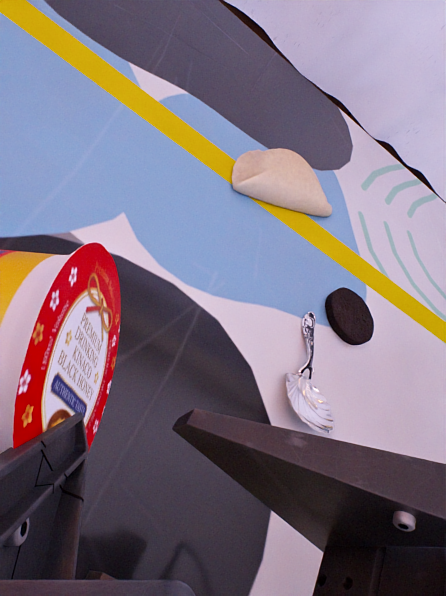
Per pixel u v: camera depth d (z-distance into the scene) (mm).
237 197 421
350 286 463
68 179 323
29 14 370
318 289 432
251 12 587
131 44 429
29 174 307
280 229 438
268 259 409
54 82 354
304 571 297
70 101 355
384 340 457
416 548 144
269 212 439
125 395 279
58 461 116
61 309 109
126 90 397
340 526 153
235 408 321
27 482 98
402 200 618
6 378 97
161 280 332
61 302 108
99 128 361
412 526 128
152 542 252
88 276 123
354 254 493
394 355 456
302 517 161
